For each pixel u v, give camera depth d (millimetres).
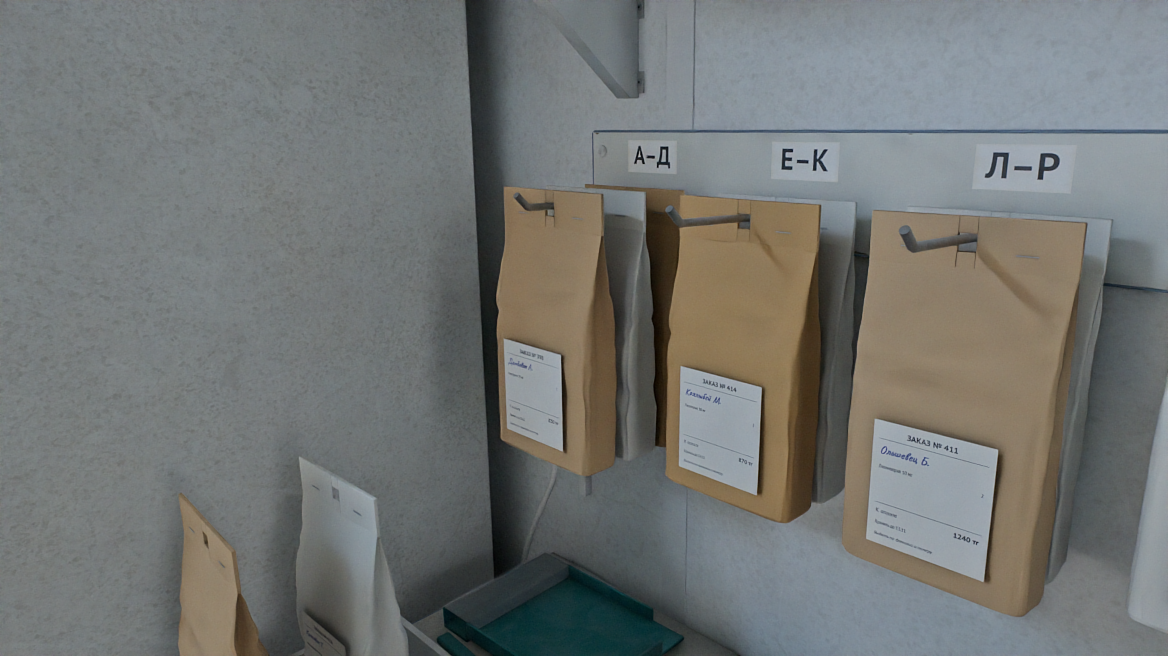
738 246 600
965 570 490
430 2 820
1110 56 491
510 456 1036
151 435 704
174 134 676
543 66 857
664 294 712
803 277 561
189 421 724
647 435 721
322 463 824
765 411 584
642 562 888
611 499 907
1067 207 509
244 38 702
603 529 927
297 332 781
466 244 902
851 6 602
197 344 718
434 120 847
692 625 849
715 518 797
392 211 831
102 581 696
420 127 837
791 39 643
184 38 669
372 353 842
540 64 859
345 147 783
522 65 880
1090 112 504
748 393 588
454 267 896
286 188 750
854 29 604
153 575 725
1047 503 480
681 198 632
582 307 644
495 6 895
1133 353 511
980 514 478
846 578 699
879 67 595
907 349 507
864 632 696
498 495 1073
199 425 731
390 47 798
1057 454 474
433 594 954
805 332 577
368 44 782
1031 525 463
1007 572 475
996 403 470
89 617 694
